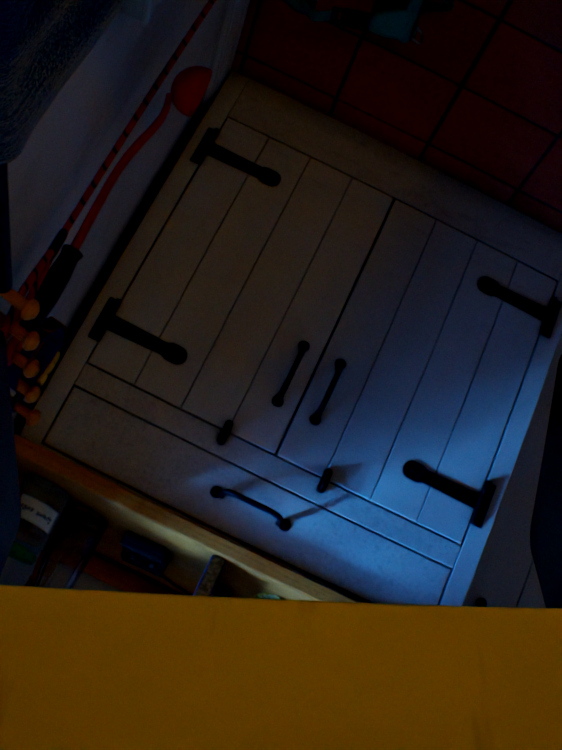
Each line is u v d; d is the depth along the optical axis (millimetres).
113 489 1834
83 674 63
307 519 1901
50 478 1872
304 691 63
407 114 2115
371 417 1993
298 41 2062
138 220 2146
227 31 1994
